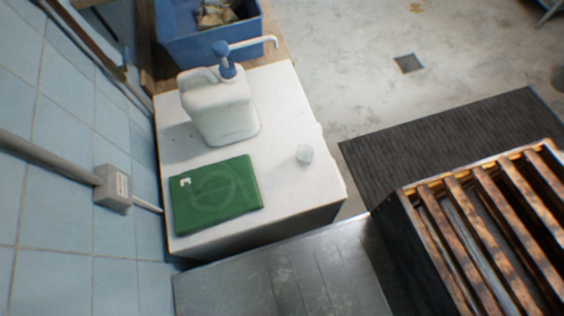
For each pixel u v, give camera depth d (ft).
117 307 1.749
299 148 2.814
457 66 7.032
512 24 7.538
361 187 5.787
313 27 7.971
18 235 1.249
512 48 7.174
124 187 2.012
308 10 8.300
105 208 1.926
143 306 2.025
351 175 5.927
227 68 2.182
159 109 3.142
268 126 2.952
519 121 6.234
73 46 2.129
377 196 5.683
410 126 6.354
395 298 2.382
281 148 2.827
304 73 7.248
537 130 6.100
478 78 6.830
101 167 1.907
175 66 3.727
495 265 1.768
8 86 1.433
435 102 6.605
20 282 1.195
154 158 3.034
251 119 2.620
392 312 2.338
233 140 2.819
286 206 2.560
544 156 2.100
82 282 1.531
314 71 7.256
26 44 1.647
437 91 6.739
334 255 2.564
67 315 1.376
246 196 2.524
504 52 7.133
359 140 6.280
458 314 1.658
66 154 1.705
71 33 2.155
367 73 7.116
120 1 3.441
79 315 1.447
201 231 2.509
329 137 6.373
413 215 1.900
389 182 5.796
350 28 7.860
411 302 2.356
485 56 7.116
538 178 2.016
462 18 7.754
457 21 7.716
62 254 1.455
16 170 1.336
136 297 1.974
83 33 2.099
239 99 2.272
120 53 2.968
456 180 2.007
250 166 2.673
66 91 1.885
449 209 2.672
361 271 2.491
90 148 1.960
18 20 1.641
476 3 7.979
